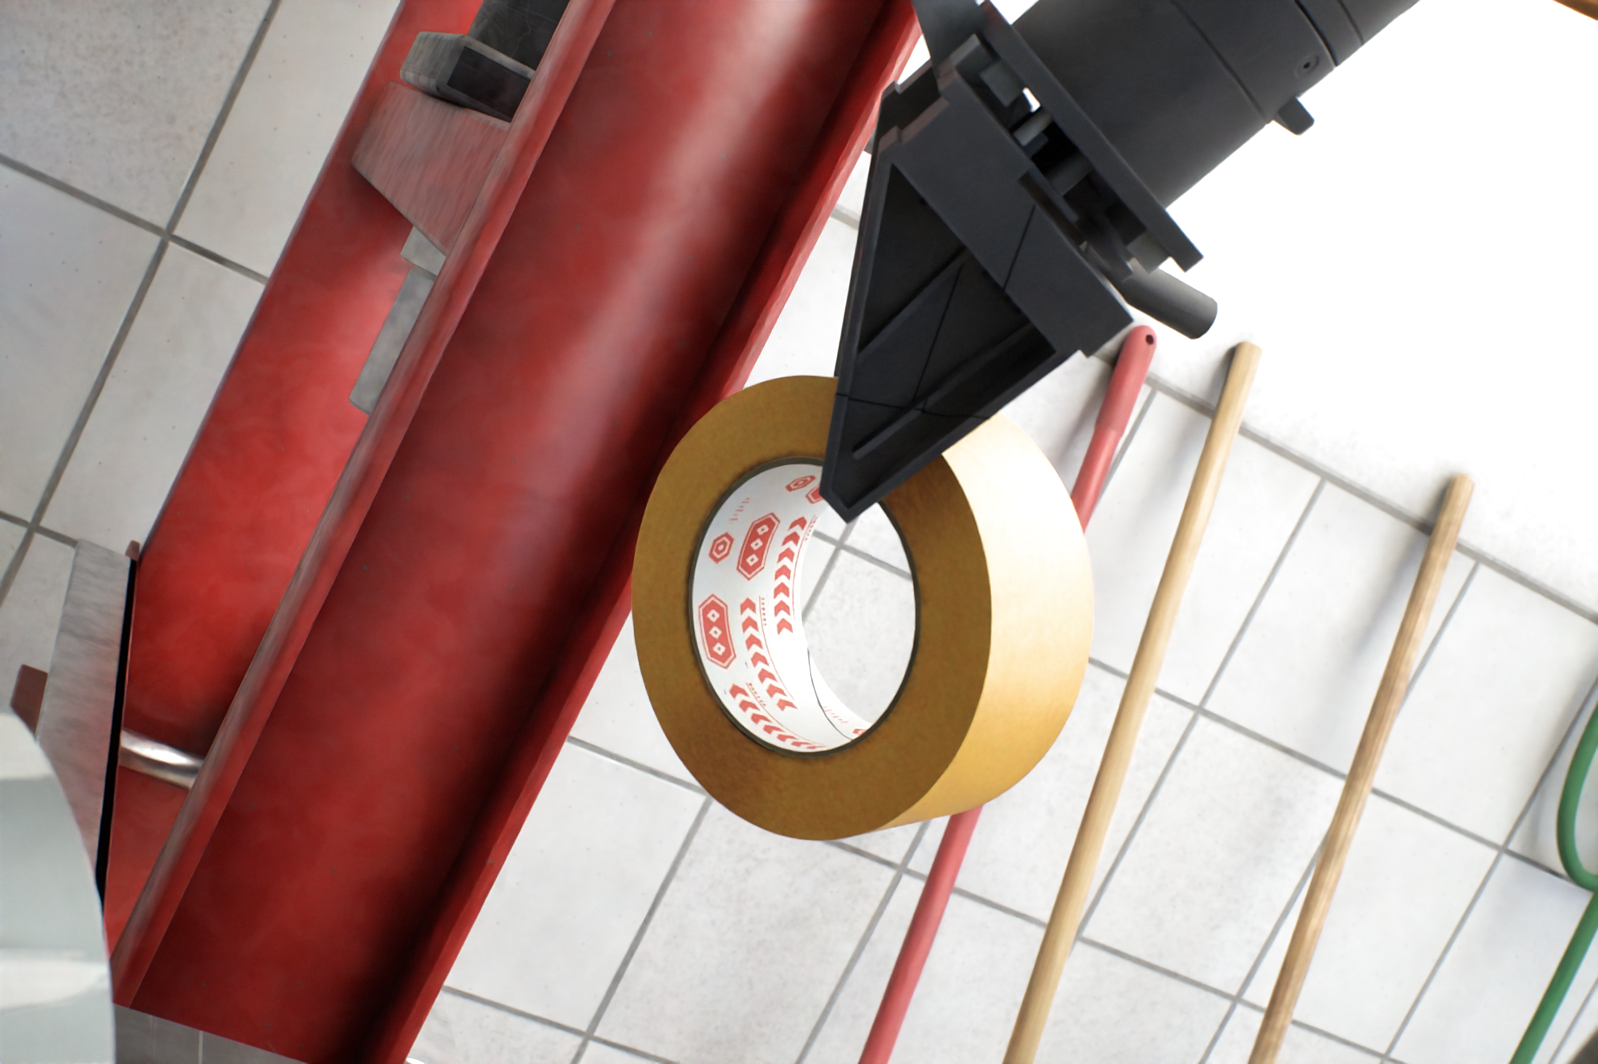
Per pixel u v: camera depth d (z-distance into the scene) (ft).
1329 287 5.568
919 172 1.413
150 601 4.127
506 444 2.312
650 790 5.350
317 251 4.042
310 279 4.052
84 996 0.880
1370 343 5.655
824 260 5.104
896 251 1.506
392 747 2.367
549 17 3.007
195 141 4.580
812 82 2.307
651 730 5.305
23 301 4.561
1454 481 5.802
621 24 2.225
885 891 5.651
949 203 1.419
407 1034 2.341
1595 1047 0.874
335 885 2.392
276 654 2.181
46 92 4.459
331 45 4.614
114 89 4.500
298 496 4.161
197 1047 1.742
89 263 4.582
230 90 4.578
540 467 2.331
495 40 3.036
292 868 2.370
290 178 4.665
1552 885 6.372
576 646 2.342
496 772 2.415
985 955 5.804
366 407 3.163
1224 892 5.997
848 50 2.310
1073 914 5.141
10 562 4.705
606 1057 5.521
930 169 1.412
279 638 2.206
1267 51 1.485
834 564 5.338
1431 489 5.846
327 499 4.180
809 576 5.324
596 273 2.291
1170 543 5.625
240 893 2.359
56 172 4.509
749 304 2.290
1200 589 5.694
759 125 2.302
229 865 2.346
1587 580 6.102
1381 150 5.504
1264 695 5.854
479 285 2.255
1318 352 5.613
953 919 5.739
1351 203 5.519
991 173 1.410
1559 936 6.437
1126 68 1.491
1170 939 5.984
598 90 2.237
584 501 2.358
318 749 2.341
